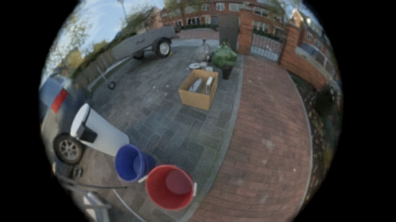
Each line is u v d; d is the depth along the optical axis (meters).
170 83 1.335
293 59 1.077
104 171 0.535
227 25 1.406
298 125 0.572
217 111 0.911
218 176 0.531
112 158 0.661
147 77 1.605
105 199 0.283
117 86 1.691
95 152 0.682
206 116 0.891
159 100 1.128
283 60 1.298
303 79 1.096
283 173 0.359
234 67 1.446
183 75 1.430
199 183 0.517
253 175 0.466
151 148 0.738
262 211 0.198
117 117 1.043
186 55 2.062
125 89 1.491
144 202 0.395
